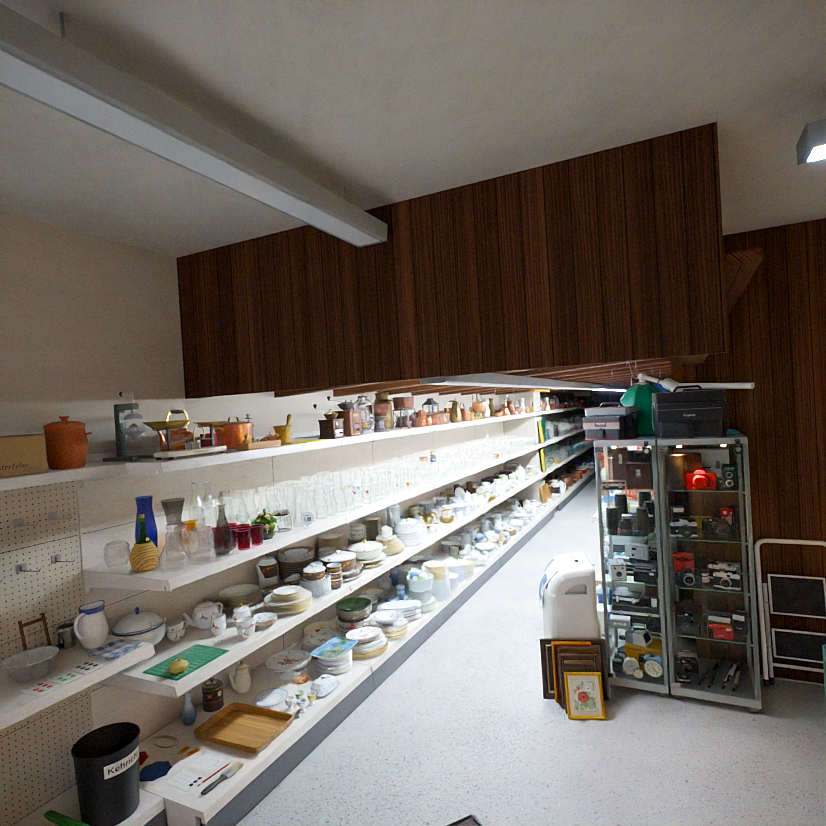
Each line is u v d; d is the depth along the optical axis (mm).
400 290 2492
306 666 3440
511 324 2268
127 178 2085
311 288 2713
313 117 1734
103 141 1805
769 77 1662
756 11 1367
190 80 1510
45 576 2360
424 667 3669
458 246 2359
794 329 3181
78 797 2175
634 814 2272
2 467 1945
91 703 2516
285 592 3085
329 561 3525
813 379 3149
